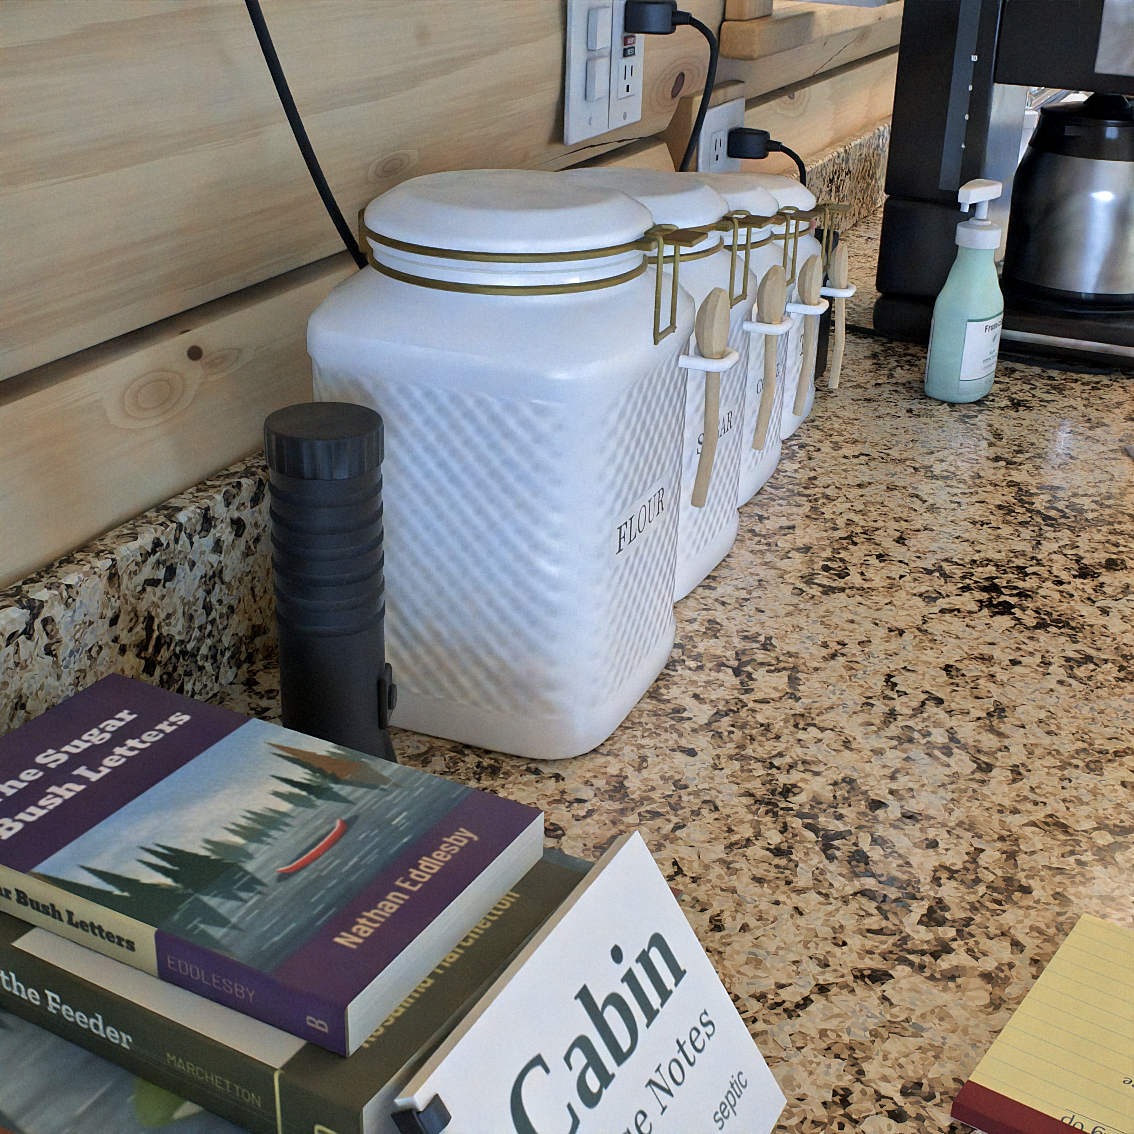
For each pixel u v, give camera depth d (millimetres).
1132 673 804
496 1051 416
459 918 447
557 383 632
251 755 509
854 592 885
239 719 530
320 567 589
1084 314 1304
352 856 459
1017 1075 520
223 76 710
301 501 578
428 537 681
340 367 668
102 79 638
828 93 1732
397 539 688
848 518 985
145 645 692
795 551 935
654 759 714
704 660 804
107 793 486
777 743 730
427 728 720
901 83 1266
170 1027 416
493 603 681
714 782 697
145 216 679
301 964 414
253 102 732
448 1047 407
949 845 657
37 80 604
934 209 1292
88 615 651
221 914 432
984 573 914
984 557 935
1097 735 745
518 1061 421
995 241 1168
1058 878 637
